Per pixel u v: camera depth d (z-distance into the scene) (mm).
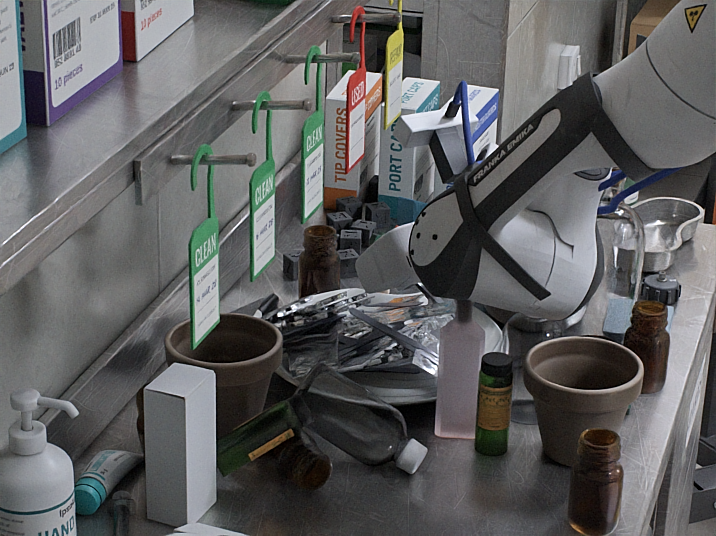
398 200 2103
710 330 2261
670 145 1485
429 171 2287
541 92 3863
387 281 1763
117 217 1735
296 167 2210
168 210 1861
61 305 1641
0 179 1097
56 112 1190
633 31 4367
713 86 1440
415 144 1794
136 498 1633
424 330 1834
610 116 1487
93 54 1234
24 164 1121
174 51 1335
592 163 1511
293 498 1641
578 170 1521
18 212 1051
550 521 1617
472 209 1562
